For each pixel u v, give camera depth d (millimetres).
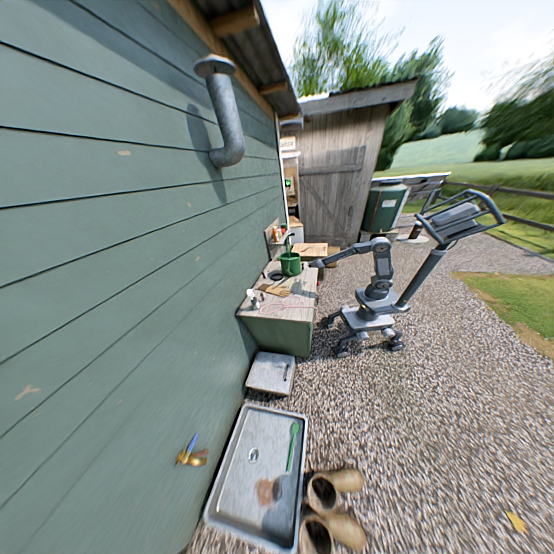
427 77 26669
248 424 1185
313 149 2611
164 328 609
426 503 873
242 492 933
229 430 1153
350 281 2585
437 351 1547
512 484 900
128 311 491
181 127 620
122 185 454
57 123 339
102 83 403
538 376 1312
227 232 963
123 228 464
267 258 1687
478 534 790
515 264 2605
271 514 866
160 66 532
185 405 740
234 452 1070
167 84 557
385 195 3023
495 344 1557
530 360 1416
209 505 858
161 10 523
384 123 2267
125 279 477
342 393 1325
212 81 590
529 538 772
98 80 396
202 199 750
